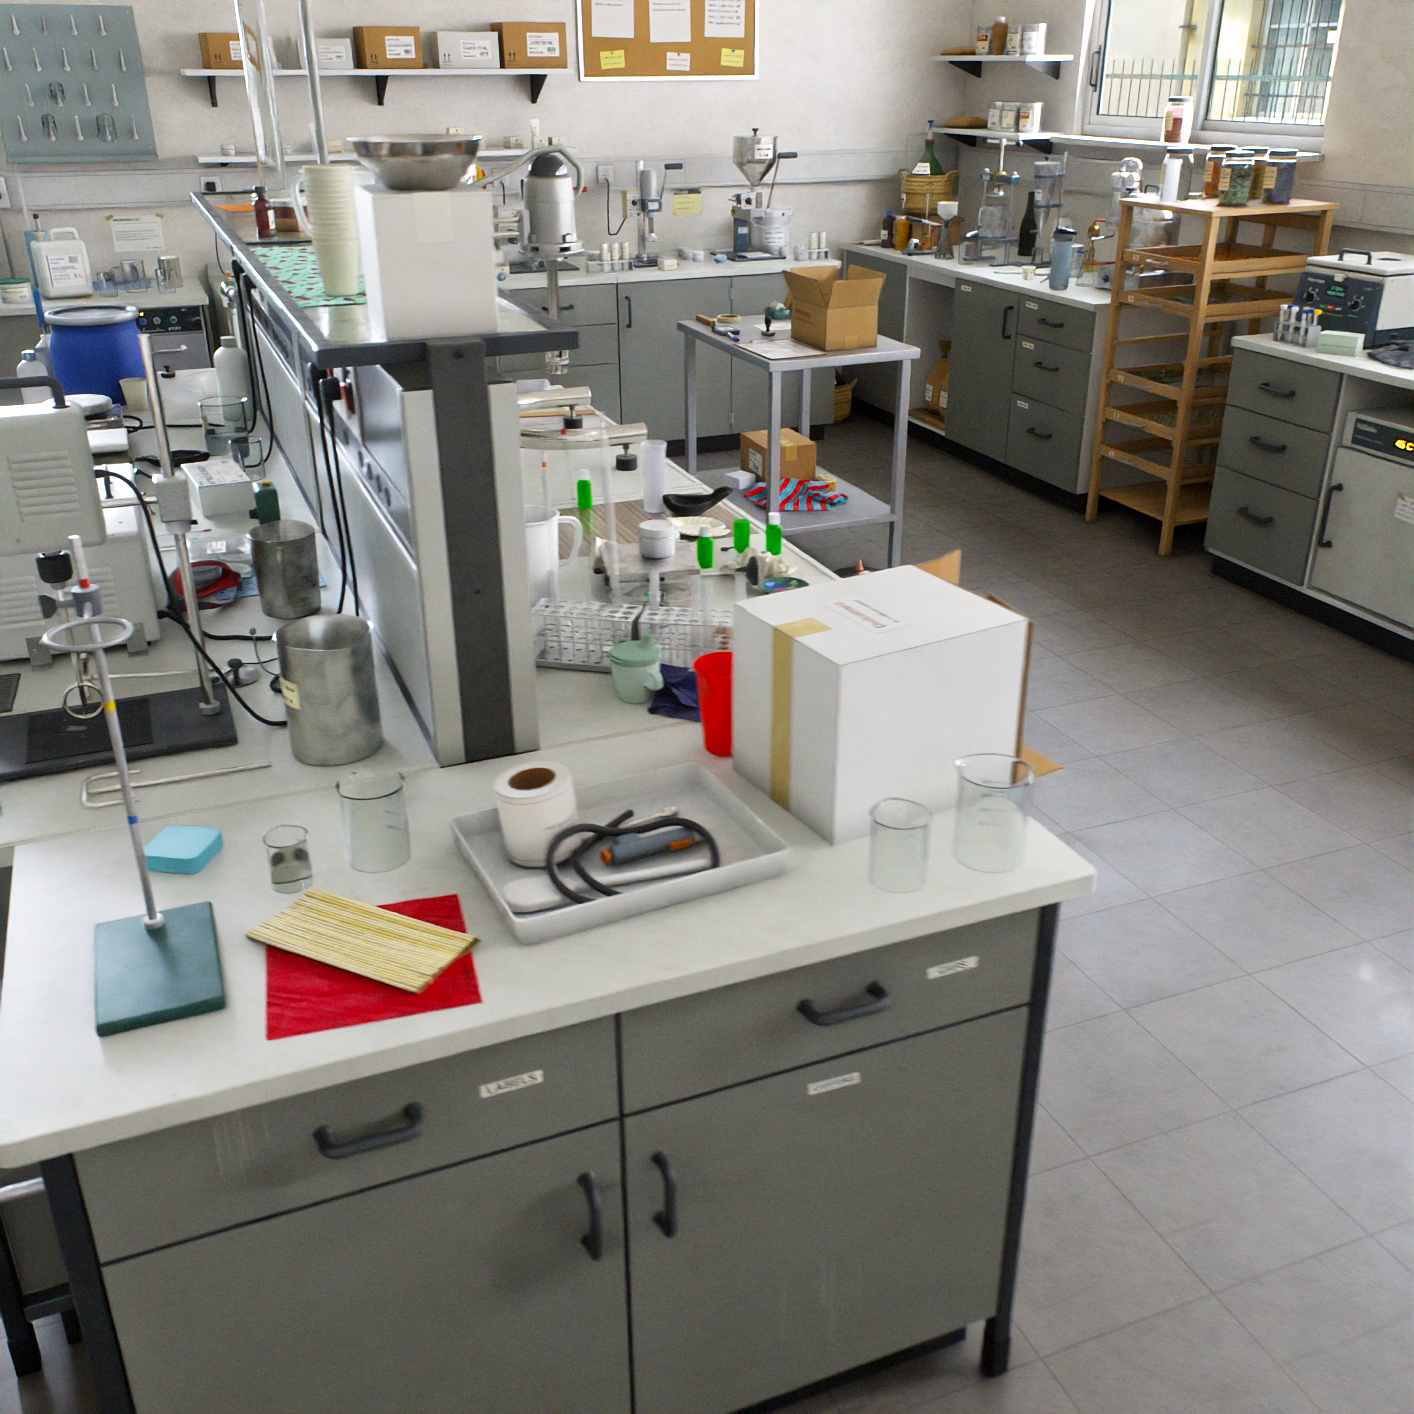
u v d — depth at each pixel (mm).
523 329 1902
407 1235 1592
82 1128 1349
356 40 6252
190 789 1957
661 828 1846
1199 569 5438
